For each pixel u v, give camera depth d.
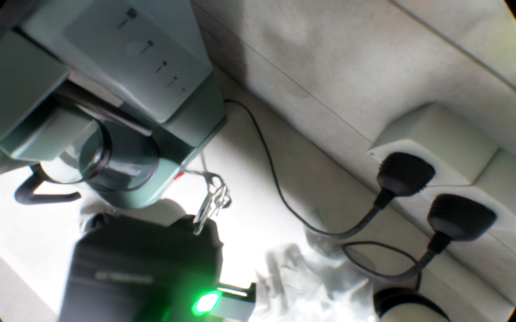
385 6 0.137
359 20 0.156
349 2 0.151
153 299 0.087
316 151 0.425
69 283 0.084
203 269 0.087
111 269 0.084
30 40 0.107
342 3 0.155
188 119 0.277
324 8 0.167
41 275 0.394
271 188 0.416
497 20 0.107
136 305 0.087
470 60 0.130
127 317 0.087
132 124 0.201
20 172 0.417
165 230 0.109
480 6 0.108
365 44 0.168
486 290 0.394
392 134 0.193
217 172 0.419
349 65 0.196
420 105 0.179
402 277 0.186
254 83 0.382
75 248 0.082
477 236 0.168
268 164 0.422
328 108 0.280
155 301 0.087
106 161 0.266
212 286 0.087
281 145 0.427
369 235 0.405
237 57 0.344
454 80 0.145
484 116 0.151
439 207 0.185
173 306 0.087
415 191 0.174
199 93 0.256
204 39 0.377
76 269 0.083
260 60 0.301
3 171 0.172
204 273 0.087
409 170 0.172
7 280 1.235
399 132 0.183
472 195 0.166
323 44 0.197
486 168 0.160
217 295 0.158
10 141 0.131
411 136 0.162
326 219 0.409
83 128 0.156
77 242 0.083
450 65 0.139
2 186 0.414
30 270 0.395
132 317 0.087
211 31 0.333
